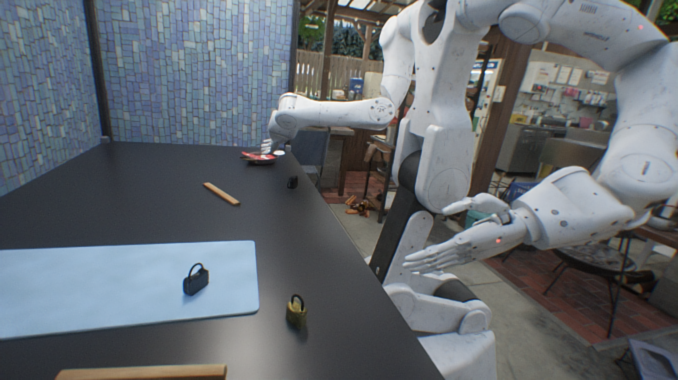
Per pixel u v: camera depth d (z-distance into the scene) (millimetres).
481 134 5346
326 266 645
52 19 991
